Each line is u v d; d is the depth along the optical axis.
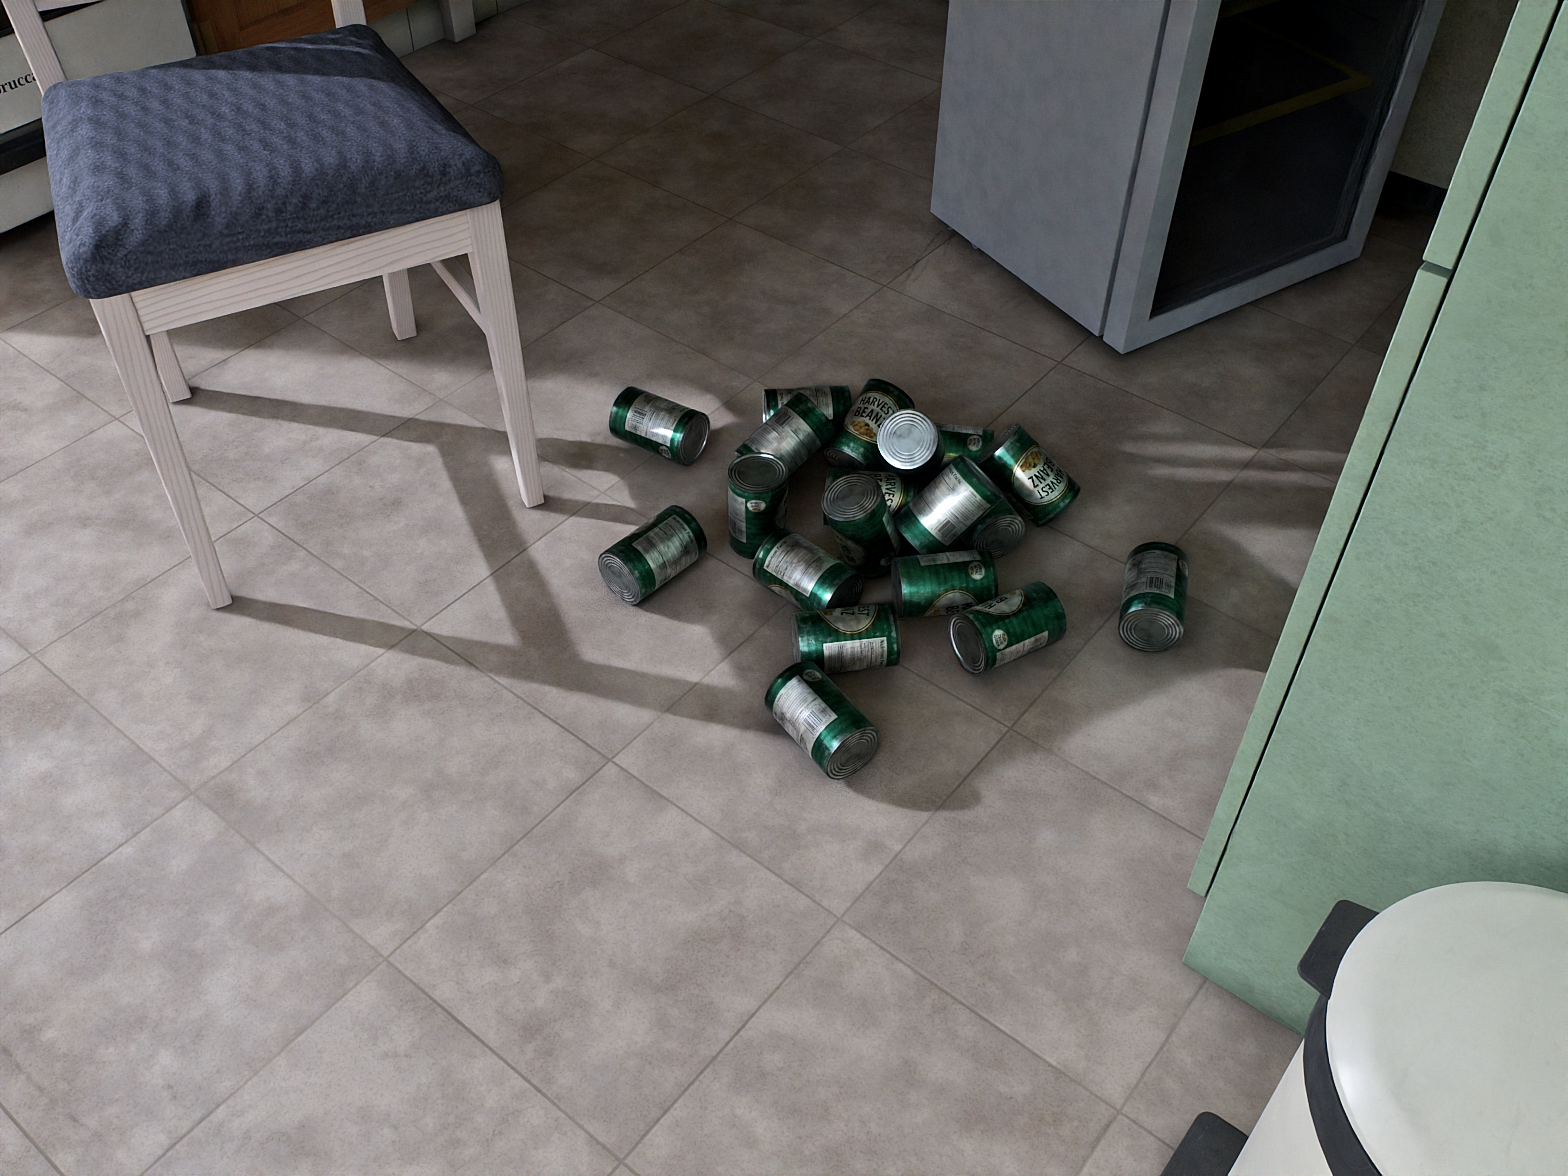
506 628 1.634
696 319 2.071
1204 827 1.442
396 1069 1.256
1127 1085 1.248
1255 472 1.833
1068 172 1.936
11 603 1.660
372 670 1.588
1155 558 1.617
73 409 1.918
